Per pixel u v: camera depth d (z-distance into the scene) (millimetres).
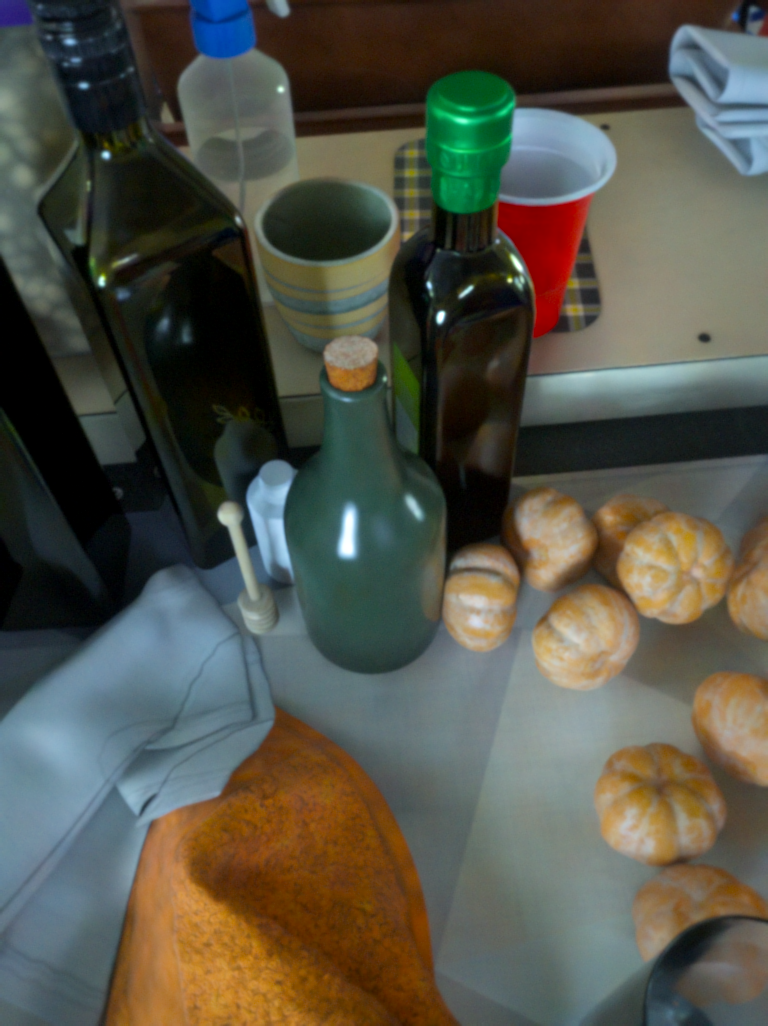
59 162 454
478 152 320
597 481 554
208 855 360
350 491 371
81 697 455
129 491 562
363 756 450
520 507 478
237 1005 333
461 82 319
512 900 407
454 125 313
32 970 393
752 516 534
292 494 401
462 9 893
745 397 583
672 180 664
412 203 654
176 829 381
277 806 396
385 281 511
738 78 608
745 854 416
